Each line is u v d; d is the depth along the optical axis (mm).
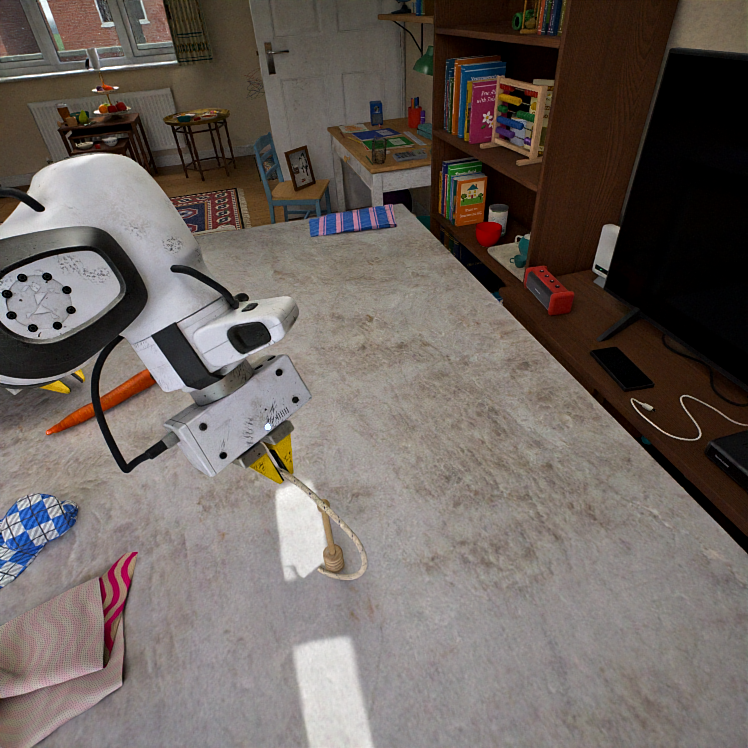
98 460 643
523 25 1321
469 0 1742
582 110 1251
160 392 749
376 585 485
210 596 486
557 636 437
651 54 1213
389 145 2395
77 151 3778
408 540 522
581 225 1467
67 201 318
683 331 1082
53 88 4166
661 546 499
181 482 605
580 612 452
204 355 364
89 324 303
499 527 528
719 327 992
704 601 453
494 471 588
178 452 646
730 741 370
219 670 432
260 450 422
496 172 2130
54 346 294
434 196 2154
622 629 438
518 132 1651
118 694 422
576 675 412
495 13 1789
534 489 564
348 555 512
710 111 912
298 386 434
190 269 353
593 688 403
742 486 849
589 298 1391
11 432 697
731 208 913
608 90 1238
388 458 615
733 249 927
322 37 2801
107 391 759
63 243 298
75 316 300
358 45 2874
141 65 4230
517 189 1997
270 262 1094
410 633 447
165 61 4396
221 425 392
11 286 282
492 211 1888
